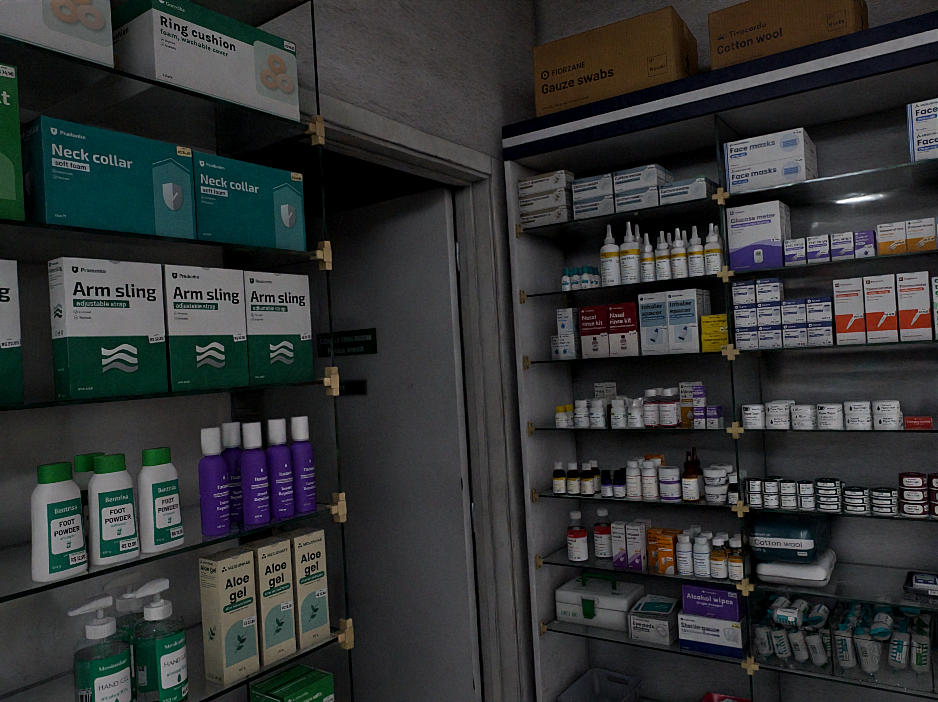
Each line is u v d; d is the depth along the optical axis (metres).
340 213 2.520
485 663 2.241
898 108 1.904
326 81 1.646
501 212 2.231
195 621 1.229
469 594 2.222
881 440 1.945
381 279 2.407
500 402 2.188
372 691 2.492
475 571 2.714
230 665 0.985
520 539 2.219
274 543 1.059
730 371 2.160
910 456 1.909
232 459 1.071
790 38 1.786
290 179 1.119
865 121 1.947
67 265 0.839
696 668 2.239
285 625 1.066
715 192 1.980
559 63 2.120
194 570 1.233
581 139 2.048
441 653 2.294
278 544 1.064
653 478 2.011
